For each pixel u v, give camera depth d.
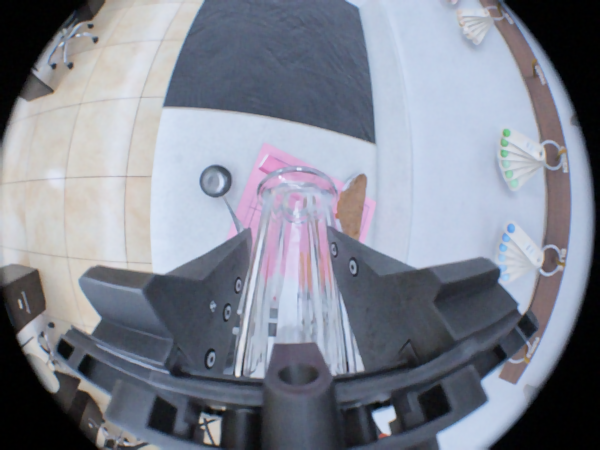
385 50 0.375
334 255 0.095
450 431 0.158
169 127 0.275
